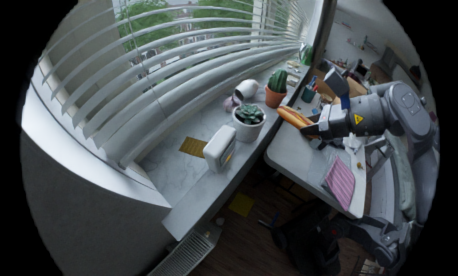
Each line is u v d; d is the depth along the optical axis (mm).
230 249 748
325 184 326
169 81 147
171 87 146
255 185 997
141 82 112
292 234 628
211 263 671
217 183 247
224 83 236
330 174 343
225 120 349
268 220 881
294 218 811
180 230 189
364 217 273
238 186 1058
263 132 326
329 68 1400
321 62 1546
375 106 98
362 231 221
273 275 585
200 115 362
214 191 237
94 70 77
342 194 301
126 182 122
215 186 243
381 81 1168
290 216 886
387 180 617
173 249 289
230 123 343
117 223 92
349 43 1334
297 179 385
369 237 166
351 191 301
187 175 255
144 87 112
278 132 483
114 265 90
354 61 1564
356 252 488
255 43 245
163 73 126
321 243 487
